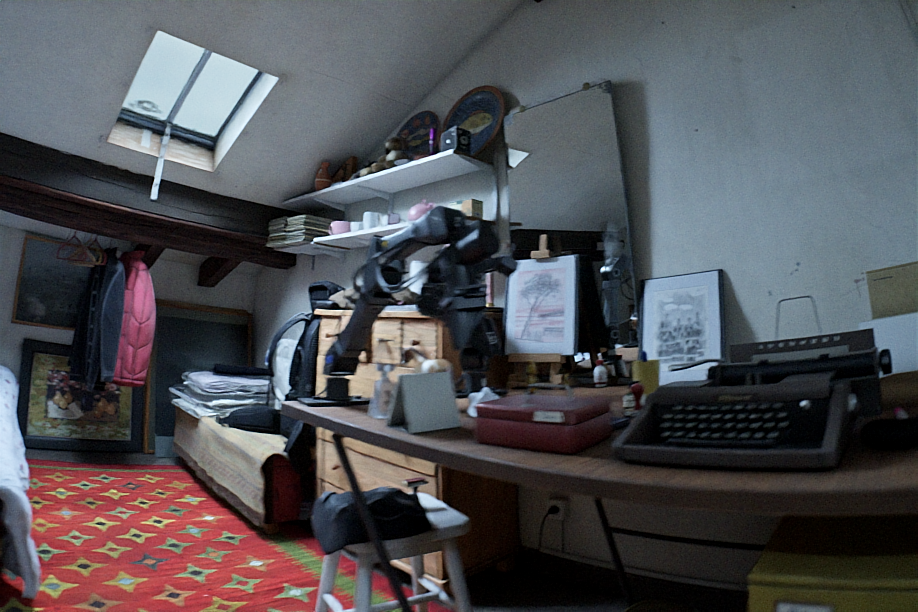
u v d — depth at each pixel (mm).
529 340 1637
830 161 1328
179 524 1513
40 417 1998
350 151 2817
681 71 1767
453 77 2610
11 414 1439
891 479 373
